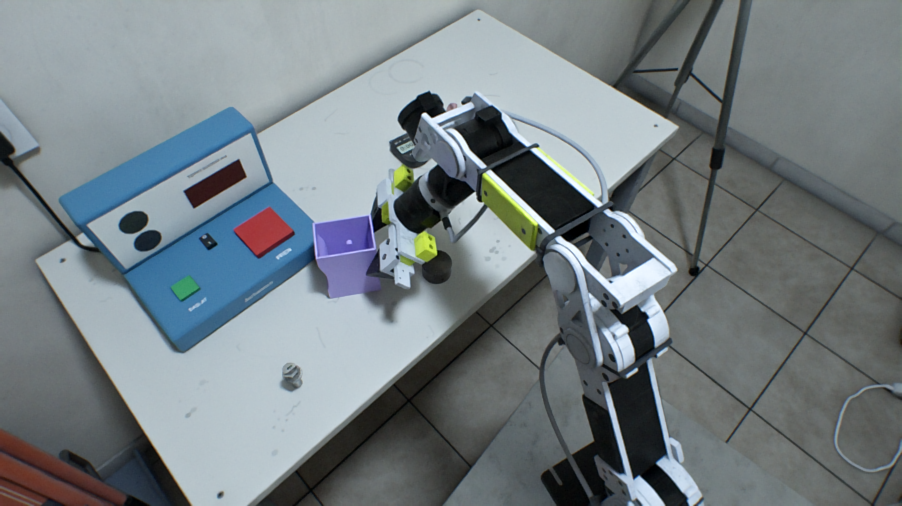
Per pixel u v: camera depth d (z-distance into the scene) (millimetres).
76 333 997
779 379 1509
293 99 1018
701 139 2039
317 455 1384
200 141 745
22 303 879
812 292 1668
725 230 1800
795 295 1662
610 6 1704
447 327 776
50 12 659
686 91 2022
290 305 794
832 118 1702
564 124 1014
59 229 845
